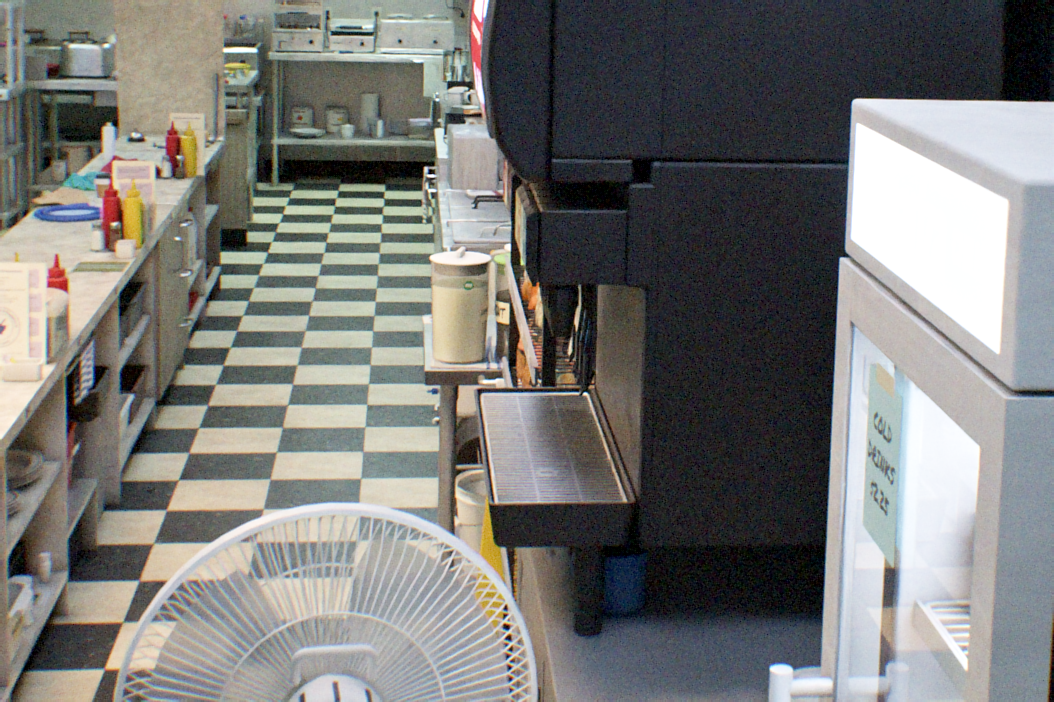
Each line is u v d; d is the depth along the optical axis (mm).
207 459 6393
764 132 2359
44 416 4911
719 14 2330
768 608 2577
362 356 7872
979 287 1345
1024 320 1268
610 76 2323
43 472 4832
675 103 2339
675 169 2351
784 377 2410
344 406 7102
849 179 1745
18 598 4390
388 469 6345
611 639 2452
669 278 2371
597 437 2722
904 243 1548
